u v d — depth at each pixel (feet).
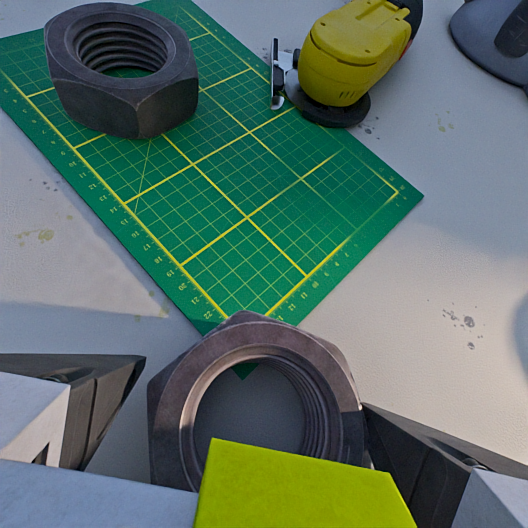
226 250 0.583
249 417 0.481
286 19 0.964
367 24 0.755
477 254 0.704
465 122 0.907
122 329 0.501
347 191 0.700
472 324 0.624
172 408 0.362
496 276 0.687
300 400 0.505
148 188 0.609
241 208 0.629
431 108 0.906
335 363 0.418
